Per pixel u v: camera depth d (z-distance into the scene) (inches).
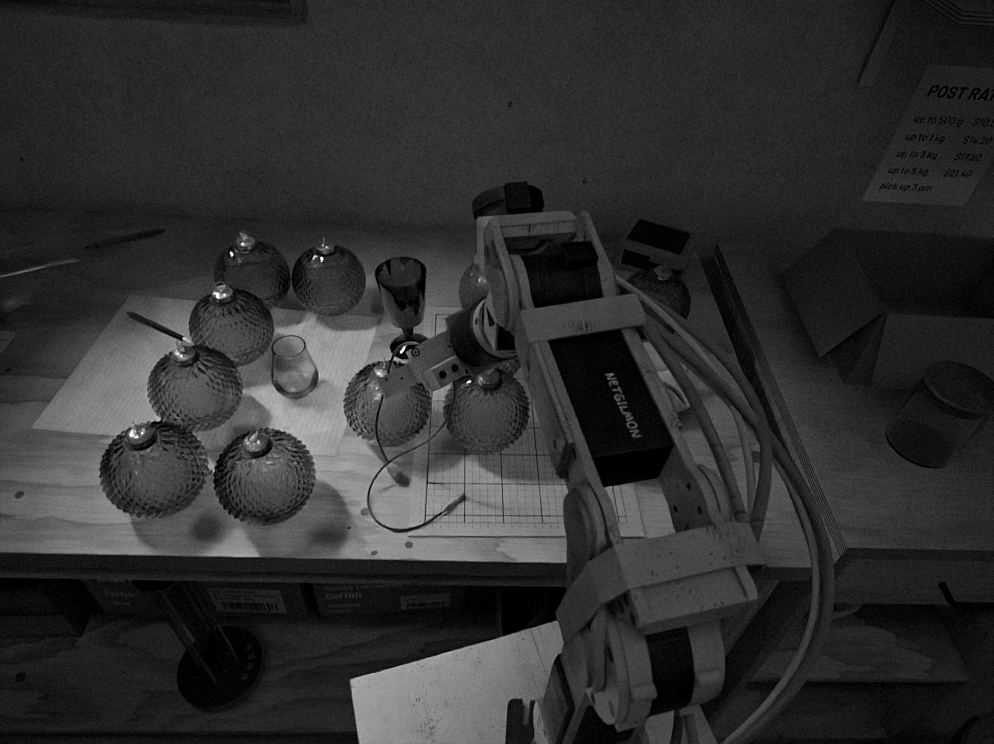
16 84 44.96
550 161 49.51
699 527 14.50
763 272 51.33
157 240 49.10
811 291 44.49
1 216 49.93
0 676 52.42
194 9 41.15
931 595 38.23
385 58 44.19
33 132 47.30
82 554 31.39
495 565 32.73
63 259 46.80
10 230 48.78
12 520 32.34
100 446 35.76
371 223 52.94
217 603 55.26
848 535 34.90
